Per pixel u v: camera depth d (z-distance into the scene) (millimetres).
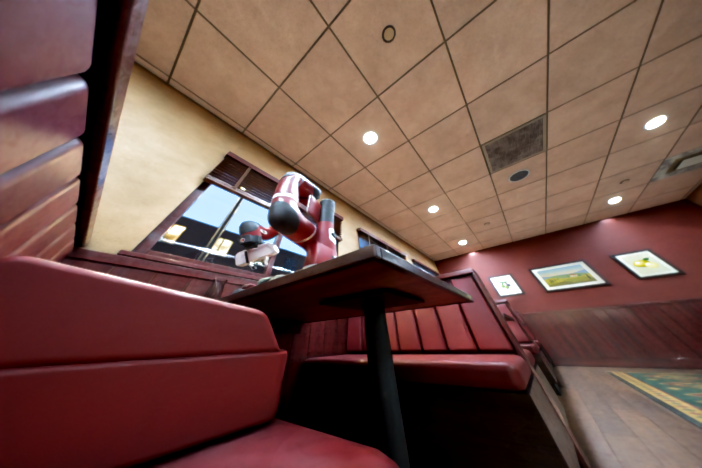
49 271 152
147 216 1006
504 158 2344
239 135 1911
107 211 901
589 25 1357
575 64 1550
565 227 3921
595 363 2854
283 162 2253
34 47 196
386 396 484
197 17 1260
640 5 1282
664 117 1959
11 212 323
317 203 927
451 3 1245
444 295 671
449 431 660
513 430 580
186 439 161
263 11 1247
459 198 2988
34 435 119
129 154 1094
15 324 131
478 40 1405
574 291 3402
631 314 2901
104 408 141
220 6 1222
